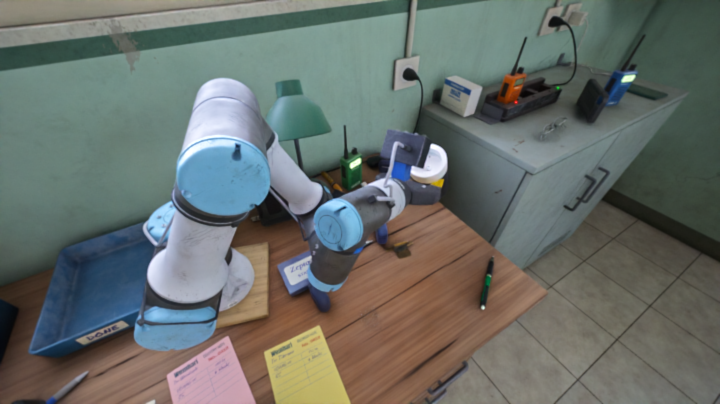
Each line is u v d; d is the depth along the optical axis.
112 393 0.443
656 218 1.618
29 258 0.602
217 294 0.357
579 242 1.576
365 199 0.347
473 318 0.516
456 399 1.050
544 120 0.825
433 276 0.583
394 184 0.406
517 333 1.220
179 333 0.344
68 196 0.570
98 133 0.533
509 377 1.098
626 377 1.088
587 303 1.312
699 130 1.352
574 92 0.969
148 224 0.416
